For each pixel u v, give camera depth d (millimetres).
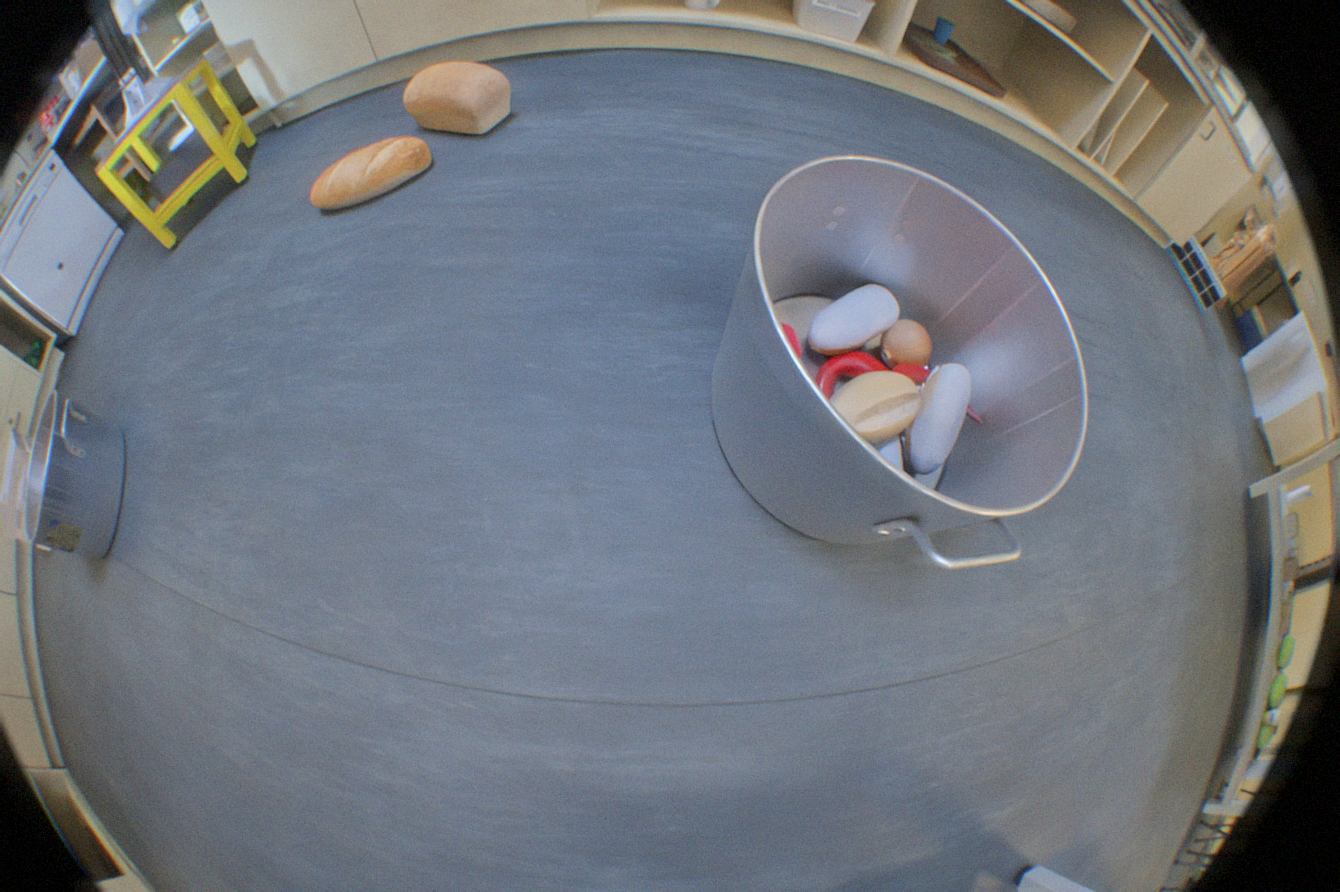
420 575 469
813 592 469
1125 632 422
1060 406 301
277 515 482
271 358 554
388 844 355
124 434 514
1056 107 675
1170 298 711
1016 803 355
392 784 387
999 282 367
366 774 387
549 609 463
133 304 636
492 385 537
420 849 358
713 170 658
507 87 639
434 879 342
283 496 490
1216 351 686
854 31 672
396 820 370
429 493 497
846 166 343
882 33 679
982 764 388
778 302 570
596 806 395
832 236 453
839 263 503
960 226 364
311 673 423
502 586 469
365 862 337
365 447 512
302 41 532
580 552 481
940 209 364
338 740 398
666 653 451
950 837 353
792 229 417
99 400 543
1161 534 472
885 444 442
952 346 486
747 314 323
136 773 269
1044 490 254
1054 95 653
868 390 403
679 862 370
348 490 496
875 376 412
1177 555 454
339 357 551
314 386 538
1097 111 499
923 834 361
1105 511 491
